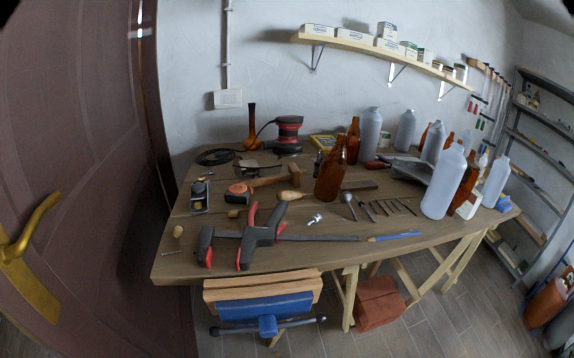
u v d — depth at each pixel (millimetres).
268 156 783
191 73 698
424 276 1280
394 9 626
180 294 896
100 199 359
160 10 479
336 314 1080
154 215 784
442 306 1065
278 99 859
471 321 927
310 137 929
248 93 815
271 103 864
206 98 784
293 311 364
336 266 410
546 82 499
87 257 270
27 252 108
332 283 1256
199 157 750
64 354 113
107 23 257
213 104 809
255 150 829
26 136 107
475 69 838
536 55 511
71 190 249
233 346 896
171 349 545
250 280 353
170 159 895
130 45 460
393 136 1079
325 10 630
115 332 283
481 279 1197
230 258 390
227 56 682
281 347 916
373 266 1236
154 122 766
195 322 973
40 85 109
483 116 1010
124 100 501
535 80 645
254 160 701
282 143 773
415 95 938
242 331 326
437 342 869
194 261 374
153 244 704
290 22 651
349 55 777
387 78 865
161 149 850
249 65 741
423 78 877
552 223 786
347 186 604
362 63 806
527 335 649
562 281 475
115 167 454
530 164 1016
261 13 604
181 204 517
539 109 751
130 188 557
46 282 136
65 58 152
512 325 784
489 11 513
